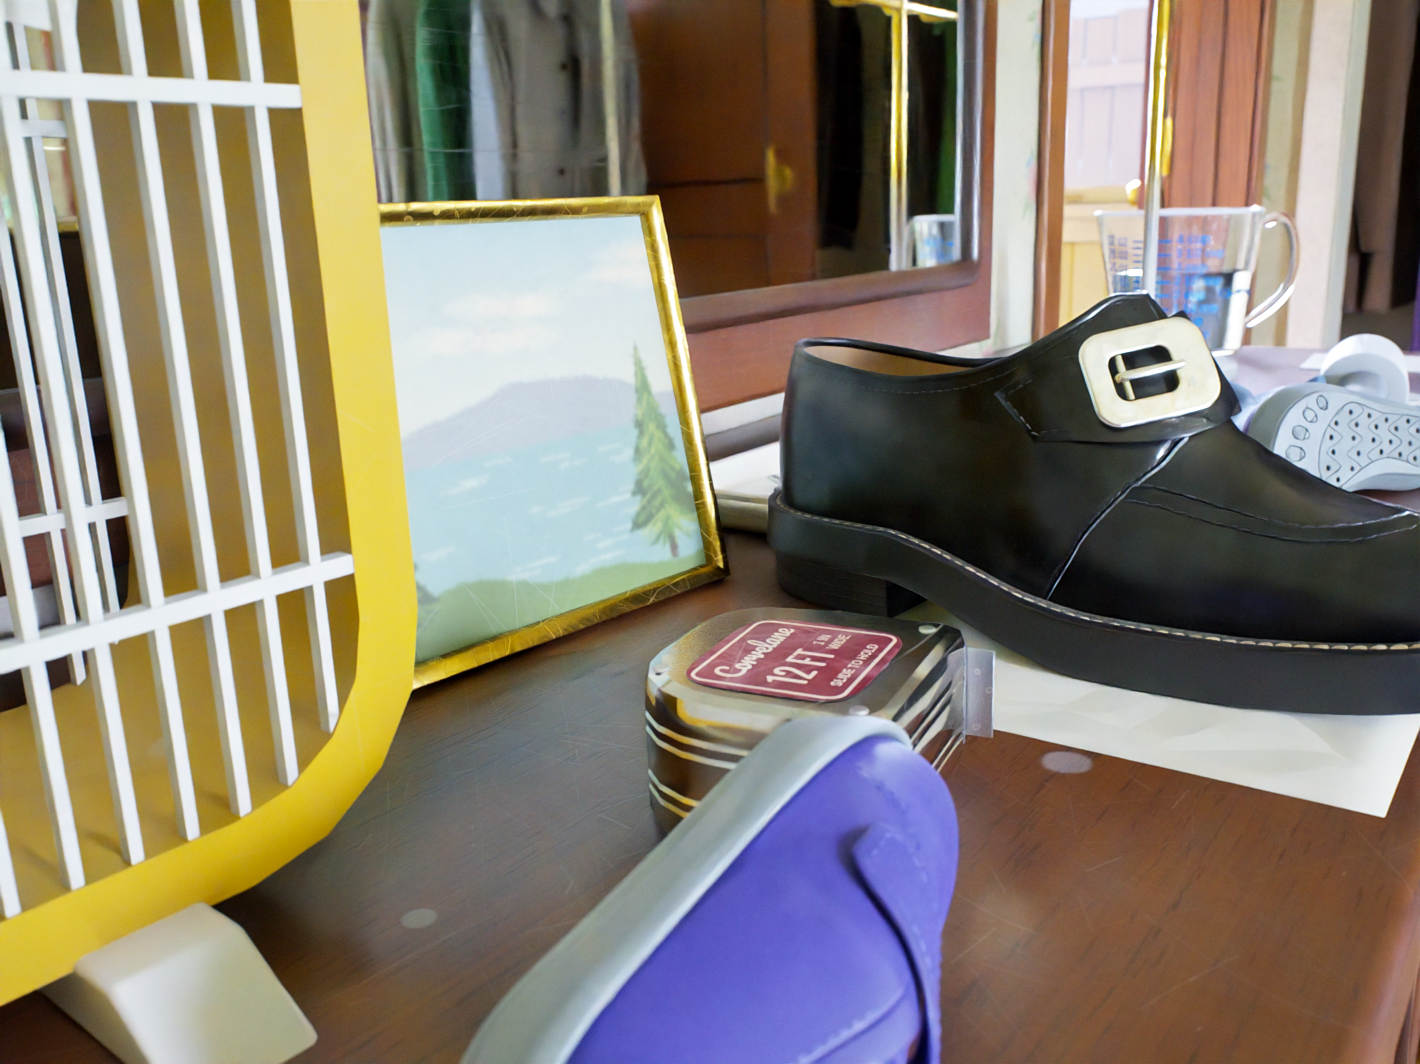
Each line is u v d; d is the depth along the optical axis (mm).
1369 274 2304
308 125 257
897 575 453
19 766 298
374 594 286
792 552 488
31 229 219
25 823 269
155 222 236
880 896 199
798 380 484
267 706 300
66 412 228
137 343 323
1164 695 389
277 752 276
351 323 271
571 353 477
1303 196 2089
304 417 280
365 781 291
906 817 218
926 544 449
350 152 265
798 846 208
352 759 287
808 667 309
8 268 313
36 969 237
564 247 477
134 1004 233
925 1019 200
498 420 450
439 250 435
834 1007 186
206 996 240
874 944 194
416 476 423
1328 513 386
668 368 515
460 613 433
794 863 205
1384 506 394
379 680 290
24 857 255
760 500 587
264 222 255
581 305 482
